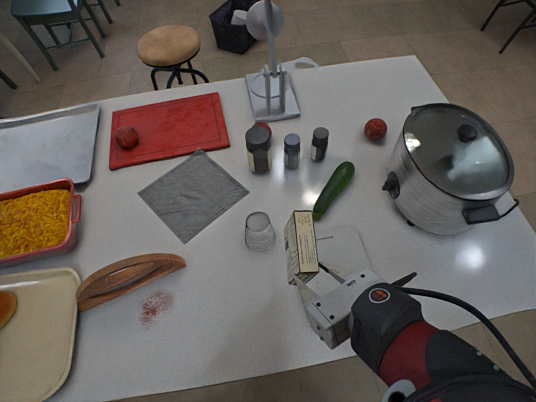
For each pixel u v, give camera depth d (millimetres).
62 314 720
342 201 869
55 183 863
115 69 2731
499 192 652
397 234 812
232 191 897
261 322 707
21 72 2785
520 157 2084
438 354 293
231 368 659
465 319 692
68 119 1079
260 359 667
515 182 1976
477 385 260
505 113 2313
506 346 296
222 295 742
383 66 1178
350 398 1386
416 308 341
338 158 951
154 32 1783
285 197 882
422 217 766
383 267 766
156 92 1137
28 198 847
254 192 894
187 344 687
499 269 750
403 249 789
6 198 853
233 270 774
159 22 3127
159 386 642
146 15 3224
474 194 651
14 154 1002
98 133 1038
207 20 3101
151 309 729
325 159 950
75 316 700
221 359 669
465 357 283
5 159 991
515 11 3061
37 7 2470
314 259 516
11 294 740
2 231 781
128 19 3202
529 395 271
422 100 1074
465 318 693
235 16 2704
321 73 1165
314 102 1084
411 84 1120
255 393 1412
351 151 963
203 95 1099
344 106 1069
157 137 999
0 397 641
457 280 742
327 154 960
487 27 2950
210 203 878
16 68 2818
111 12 3313
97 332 702
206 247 808
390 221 832
